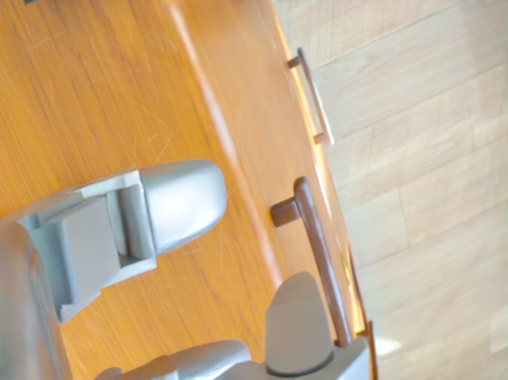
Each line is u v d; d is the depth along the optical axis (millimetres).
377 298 1099
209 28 286
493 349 1020
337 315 305
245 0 463
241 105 304
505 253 910
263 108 371
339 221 745
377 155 963
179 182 142
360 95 926
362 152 974
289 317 92
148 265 141
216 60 278
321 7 883
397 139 930
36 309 75
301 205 284
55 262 114
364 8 849
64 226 113
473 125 841
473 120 836
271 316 96
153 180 140
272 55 520
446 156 896
